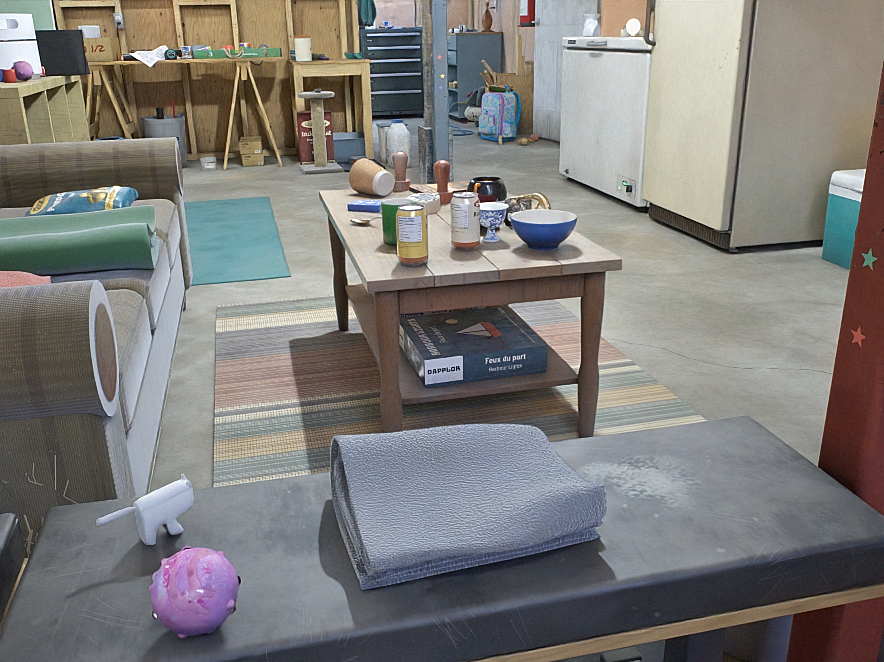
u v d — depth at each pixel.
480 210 1.839
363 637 0.677
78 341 1.054
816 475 0.895
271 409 2.094
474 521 0.743
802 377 2.232
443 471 0.818
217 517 0.835
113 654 0.653
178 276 2.561
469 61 8.201
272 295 3.019
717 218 3.373
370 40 8.546
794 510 0.831
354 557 0.760
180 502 0.794
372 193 2.413
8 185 2.521
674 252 3.478
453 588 0.724
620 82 4.222
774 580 0.767
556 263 1.695
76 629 0.681
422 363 1.820
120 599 0.716
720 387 2.181
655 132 3.810
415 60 8.690
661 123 3.747
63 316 1.061
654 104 3.793
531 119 7.379
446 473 0.817
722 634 0.935
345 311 2.601
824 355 2.376
